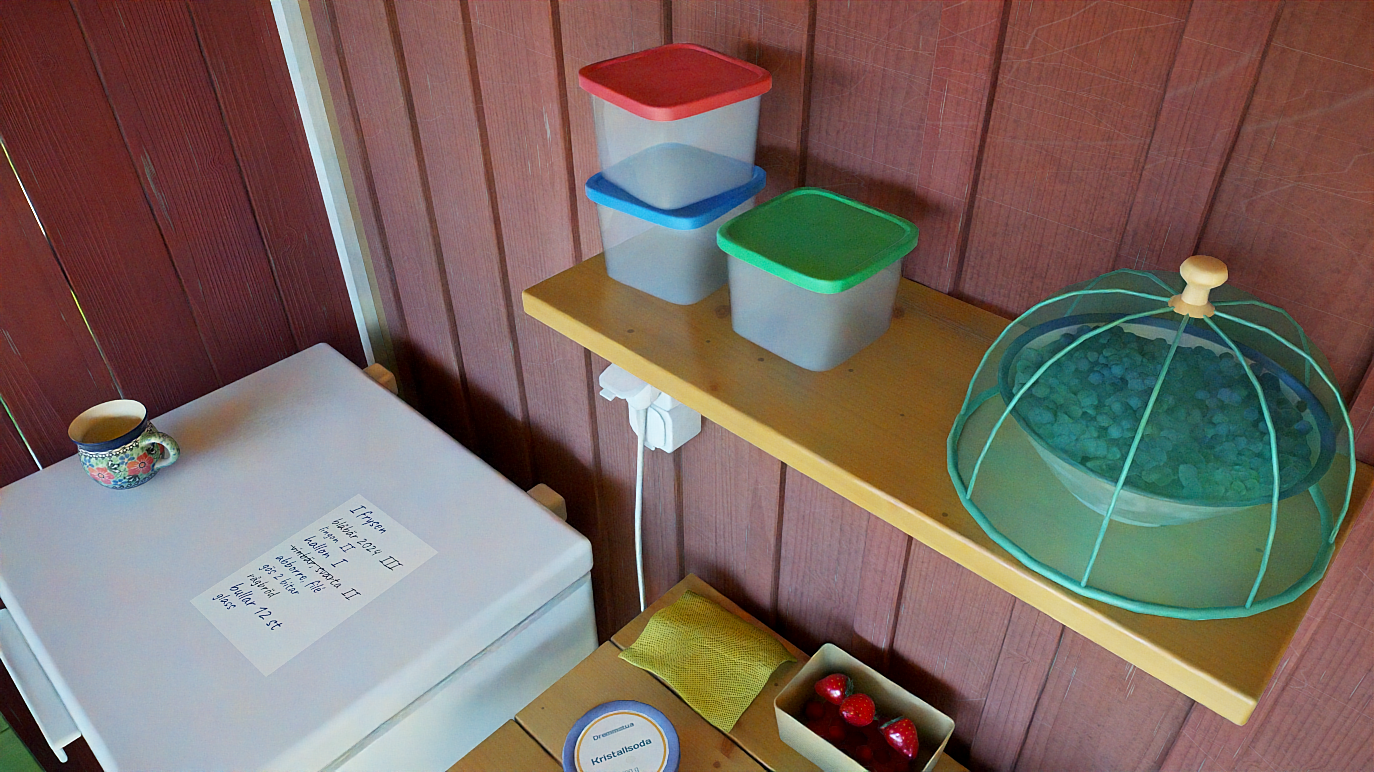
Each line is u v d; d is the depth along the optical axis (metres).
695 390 0.605
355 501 1.112
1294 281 0.537
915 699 0.894
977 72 0.601
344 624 0.968
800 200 0.653
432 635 0.955
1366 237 0.502
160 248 1.236
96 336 1.223
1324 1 0.469
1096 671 0.775
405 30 1.073
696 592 1.075
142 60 1.131
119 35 1.103
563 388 1.190
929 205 0.671
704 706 0.948
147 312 1.258
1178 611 0.450
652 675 0.993
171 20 1.136
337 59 1.195
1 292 1.123
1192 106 0.522
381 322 1.490
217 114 1.219
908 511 0.516
